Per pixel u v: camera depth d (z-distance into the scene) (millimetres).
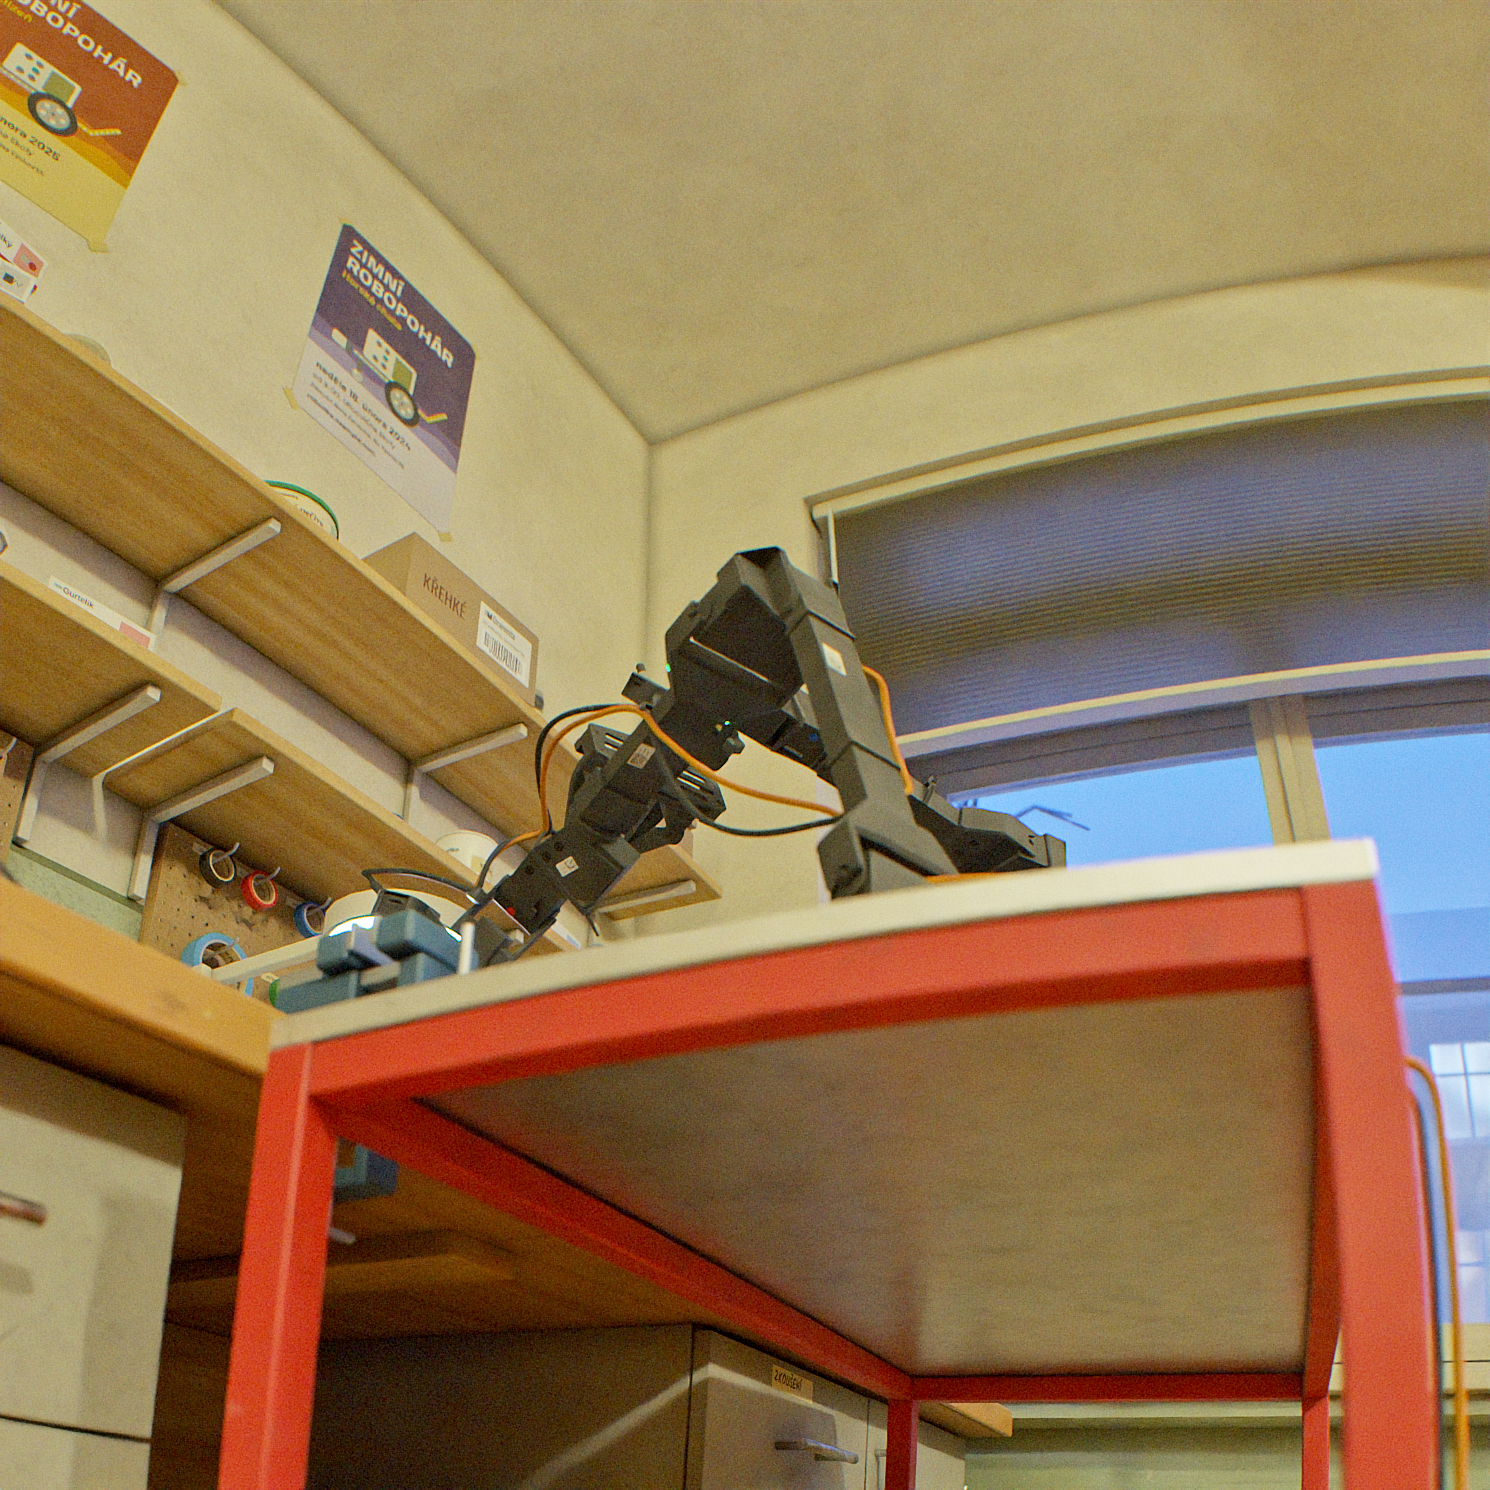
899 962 430
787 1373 1358
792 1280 980
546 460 2321
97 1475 656
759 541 2483
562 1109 652
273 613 1593
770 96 1646
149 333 1466
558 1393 1303
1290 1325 951
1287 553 1829
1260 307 1806
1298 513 1830
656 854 2193
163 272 1472
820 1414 1434
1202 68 1328
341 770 1832
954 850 1088
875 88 1583
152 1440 1430
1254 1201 666
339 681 1750
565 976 507
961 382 2220
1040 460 2132
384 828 1562
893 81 1557
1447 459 1631
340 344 1797
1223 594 1908
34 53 1204
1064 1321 1029
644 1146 699
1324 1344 889
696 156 1823
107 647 1196
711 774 836
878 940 436
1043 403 2101
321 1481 1472
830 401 2417
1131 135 1540
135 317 1442
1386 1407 322
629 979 496
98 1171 657
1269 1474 1838
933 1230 806
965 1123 612
